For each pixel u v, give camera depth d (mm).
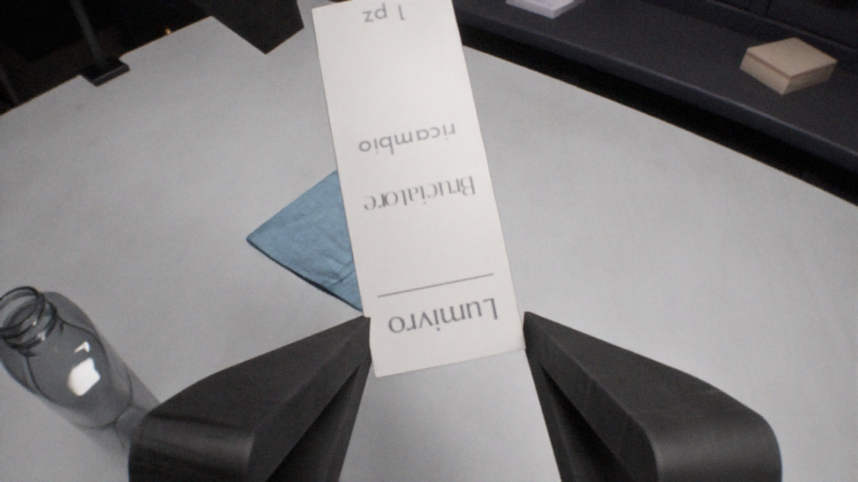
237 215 510
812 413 356
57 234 494
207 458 68
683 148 587
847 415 352
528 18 758
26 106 676
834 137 552
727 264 462
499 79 693
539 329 125
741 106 597
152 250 478
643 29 739
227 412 76
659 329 414
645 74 657
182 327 417
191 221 505
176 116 640
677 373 88
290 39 788
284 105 652
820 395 365
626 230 493
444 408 369
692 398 77
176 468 68
